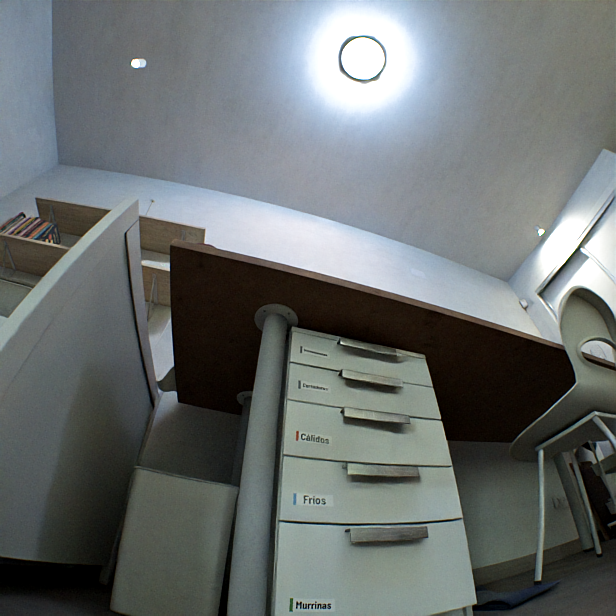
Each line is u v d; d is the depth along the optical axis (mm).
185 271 700
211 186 2504
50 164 2077
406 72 1823
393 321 815
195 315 804
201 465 1020
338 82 1907
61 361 402
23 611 210
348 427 628
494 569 969
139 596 384
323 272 2114
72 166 2221
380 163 2363
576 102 1759
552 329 2470
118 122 2016
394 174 2426
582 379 700
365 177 2457
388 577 424
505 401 1151
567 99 1761
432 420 705
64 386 419
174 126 2102
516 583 709
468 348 897
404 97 1962
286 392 661
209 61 1761
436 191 2513
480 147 2189
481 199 2531
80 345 459
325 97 1992
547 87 1730
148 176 2394
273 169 2414
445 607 396
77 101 1824
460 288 2645
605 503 1291
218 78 1860
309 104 2032
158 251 1737
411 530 474
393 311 789
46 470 367
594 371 694
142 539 457
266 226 2331
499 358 936
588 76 1581
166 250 1734
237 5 1480
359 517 495
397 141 2220
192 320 818
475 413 1213
